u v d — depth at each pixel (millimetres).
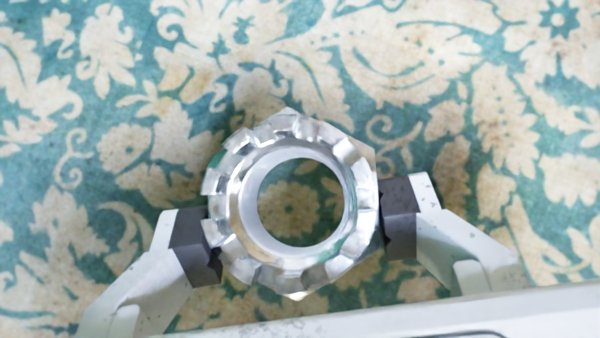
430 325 79
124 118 207
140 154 205
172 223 124
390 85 200
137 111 207
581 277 188
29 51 213
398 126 198
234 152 112
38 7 215
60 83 210
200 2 210
